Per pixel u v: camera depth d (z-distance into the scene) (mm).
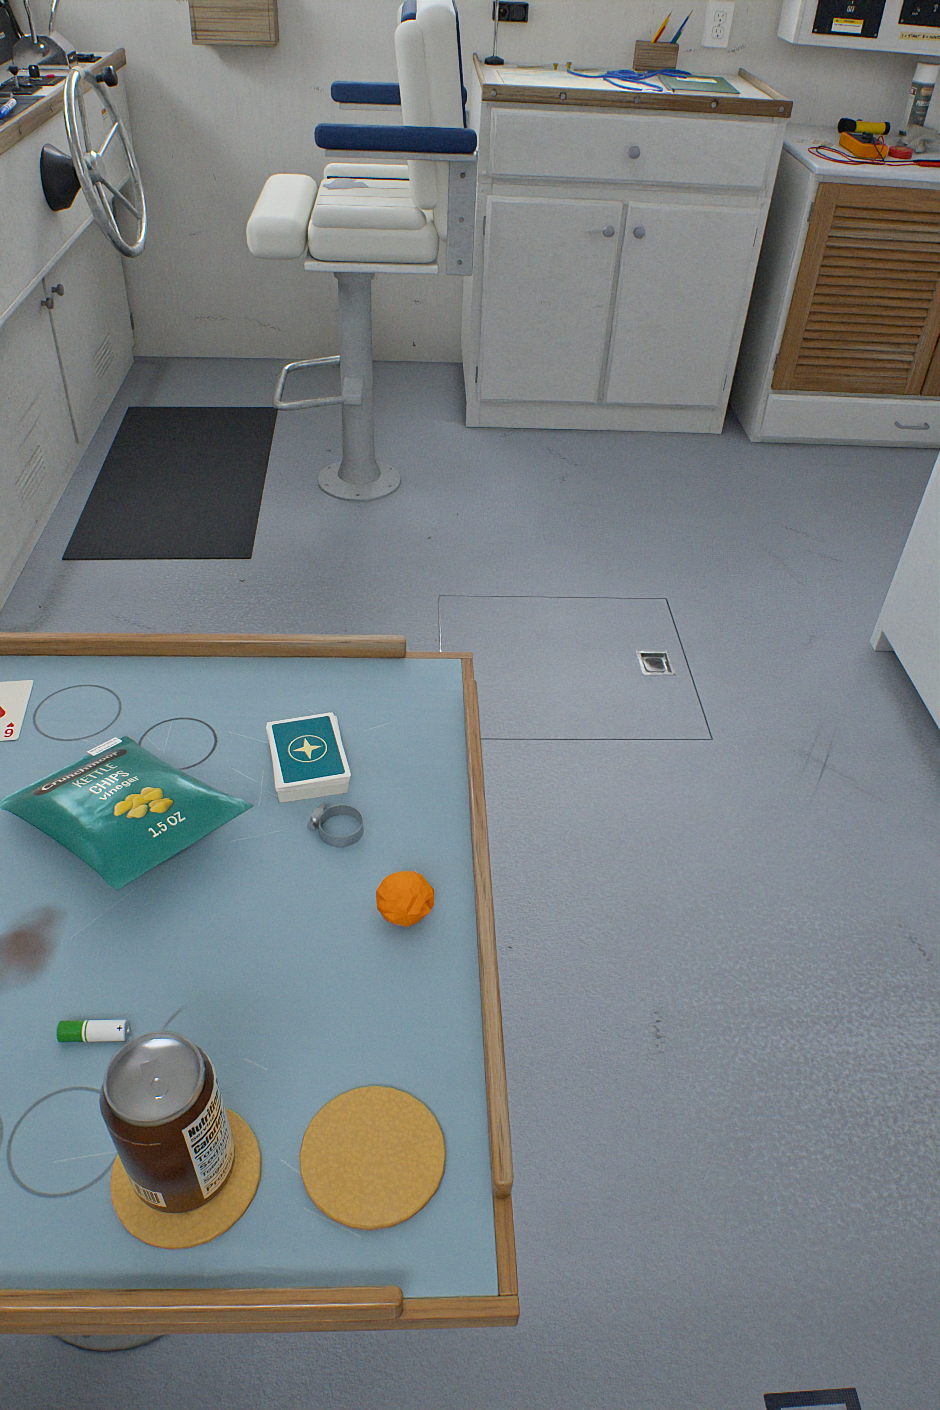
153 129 2937
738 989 1607
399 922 783
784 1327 1229
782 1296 1257
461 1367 1182
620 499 2787
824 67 2903
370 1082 697
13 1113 666
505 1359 1191
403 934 793
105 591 2348
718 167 2604
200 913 799
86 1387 1143
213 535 2543
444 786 918
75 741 940
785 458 3029
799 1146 1411
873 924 1716
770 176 2642
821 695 2180
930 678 2057
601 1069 1491
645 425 3105
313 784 889
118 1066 565
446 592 2407
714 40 2819
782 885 1774
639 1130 1421
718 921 1708
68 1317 563
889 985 1623
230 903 808
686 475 2913
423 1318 585
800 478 2936
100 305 2910
